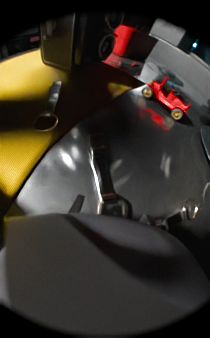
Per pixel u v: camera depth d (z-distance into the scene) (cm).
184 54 32.8
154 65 25.8
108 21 6.0
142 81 17.9
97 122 11.2
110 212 8.6
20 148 8.3
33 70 12.6
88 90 12.7
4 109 9.2
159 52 40.0
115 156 10.3
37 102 10.4
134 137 11.7
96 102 12.1
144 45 20.1
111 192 8.8
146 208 9.3
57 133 9.6
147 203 9.5
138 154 11.0
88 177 9.1
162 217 9.4
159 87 13.5
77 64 11.4
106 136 10.8
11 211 6.8
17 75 11.6
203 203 11.3
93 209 8.3
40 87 11.4
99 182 8.9
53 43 8.8
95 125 11.0
